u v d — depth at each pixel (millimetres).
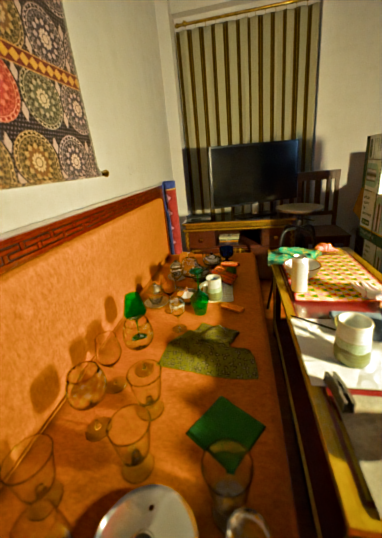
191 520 537
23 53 858
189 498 594
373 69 2281
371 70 2285
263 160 2352
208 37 2463
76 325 946
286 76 2445
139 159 1873
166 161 2555
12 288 691
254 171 2361
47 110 951
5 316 667
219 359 971
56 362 840
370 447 511
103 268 1140
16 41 833
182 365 986
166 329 1215
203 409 805
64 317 884
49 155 950
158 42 2406
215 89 2583
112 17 1527
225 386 878
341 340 702
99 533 530
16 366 694
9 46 805
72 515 585
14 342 690
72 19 1154
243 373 922
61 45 1051
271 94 2511
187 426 757
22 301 720
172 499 573
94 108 1309
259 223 2355
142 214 1610
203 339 1057
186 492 606
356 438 529
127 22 1735
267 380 892
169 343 1107
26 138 851
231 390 861
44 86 944
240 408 796
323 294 1071
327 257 1433
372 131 2431
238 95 2584
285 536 524
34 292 762
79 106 1151
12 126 800
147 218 1691
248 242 2547
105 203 1240
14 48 823
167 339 1145
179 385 901
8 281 684
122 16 1661
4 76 781
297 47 2354
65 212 1072
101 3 1407
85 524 568
